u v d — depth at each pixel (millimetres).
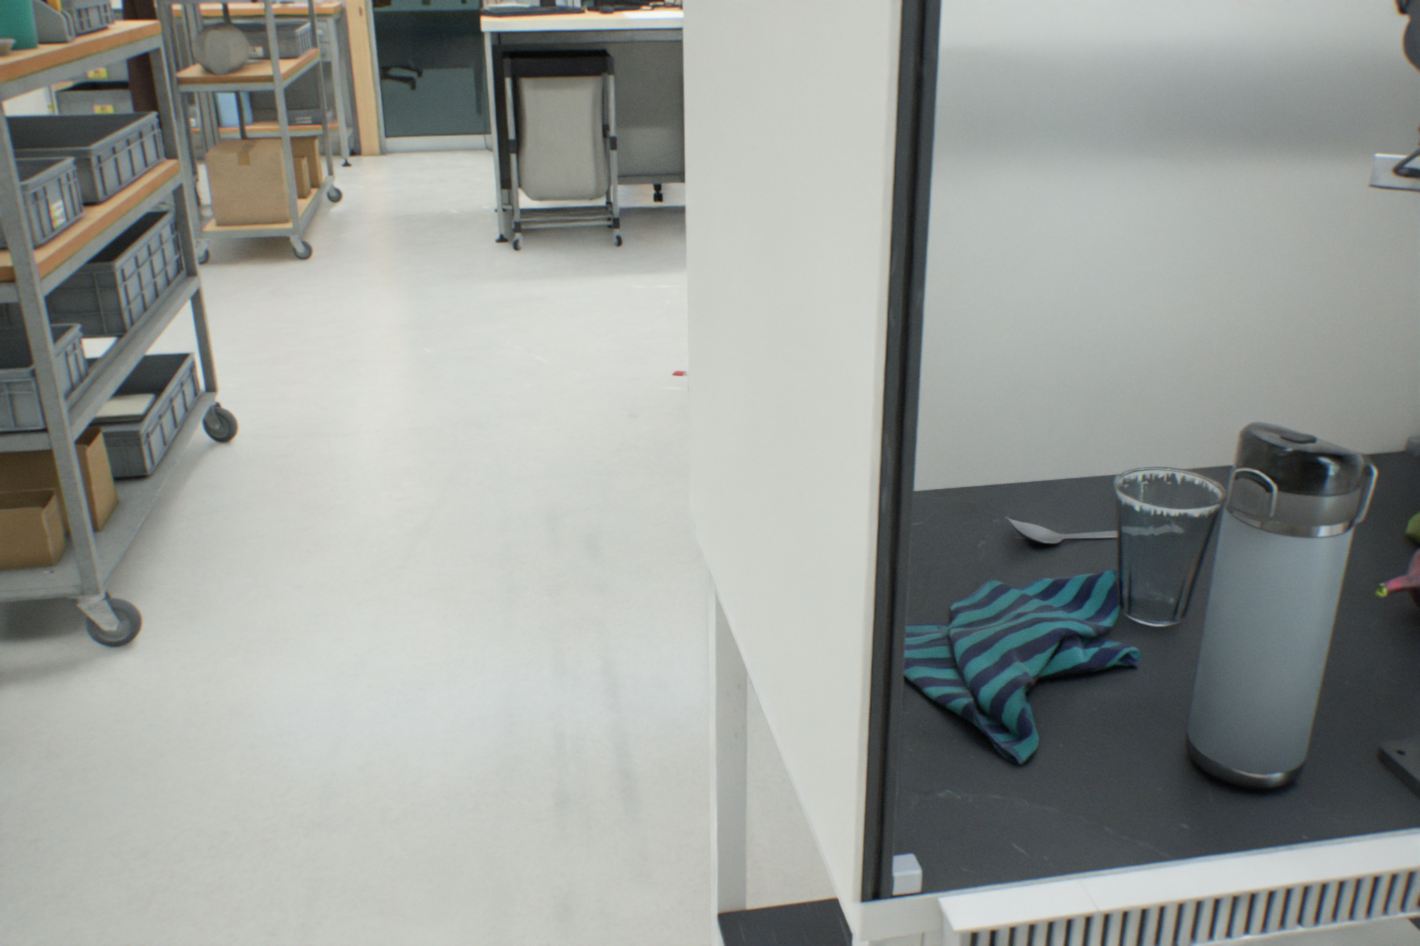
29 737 2268
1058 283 1348
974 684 1015
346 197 6879
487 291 5059
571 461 3431
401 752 2219
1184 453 1453
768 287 914
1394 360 1457
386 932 1820
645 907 1863
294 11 7411
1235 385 1432
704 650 2526
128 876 1932
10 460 2650
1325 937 1153
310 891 1899
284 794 2113
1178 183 1330
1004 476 1423
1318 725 992
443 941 1803
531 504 3175
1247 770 904
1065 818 890
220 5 7649
